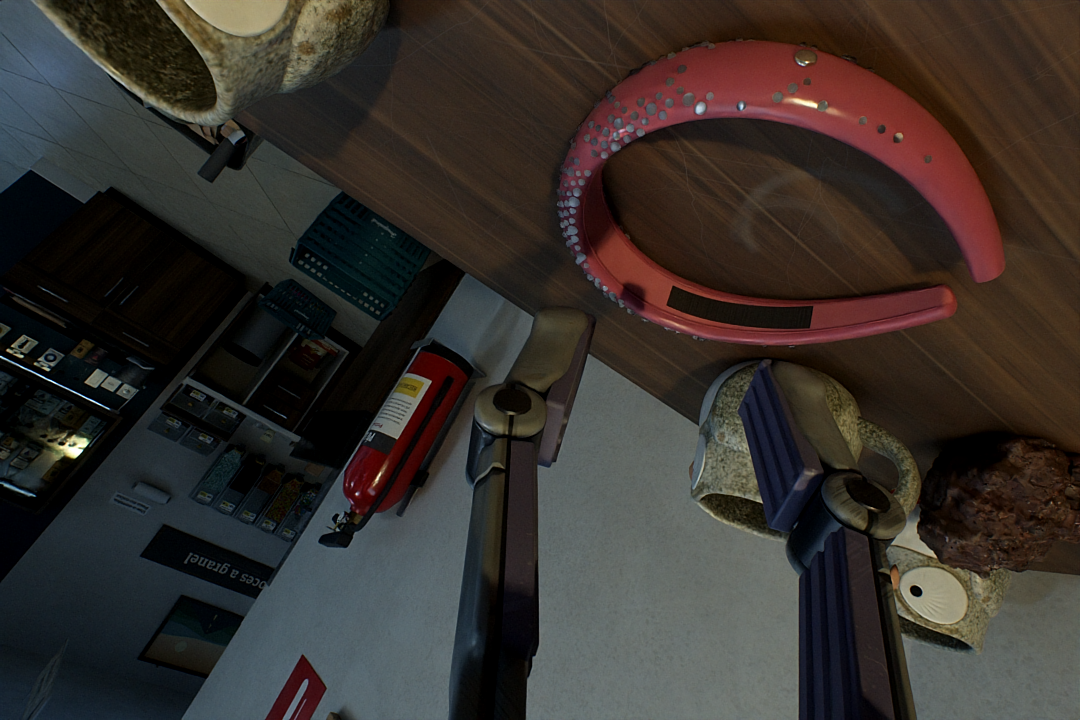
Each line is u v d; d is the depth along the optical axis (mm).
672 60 176
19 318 3520
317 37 178
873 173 199
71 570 3539
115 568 3678
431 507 1230
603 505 844
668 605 660
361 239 2128
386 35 238
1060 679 381
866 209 213
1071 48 145
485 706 51
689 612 636
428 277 2563
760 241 250
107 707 3178
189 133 1543
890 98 157
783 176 215
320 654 1183
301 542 1682
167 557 3847
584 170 205
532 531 64
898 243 220
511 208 306
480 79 237
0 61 2728
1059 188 177
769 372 110
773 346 315
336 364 4304
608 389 1021
